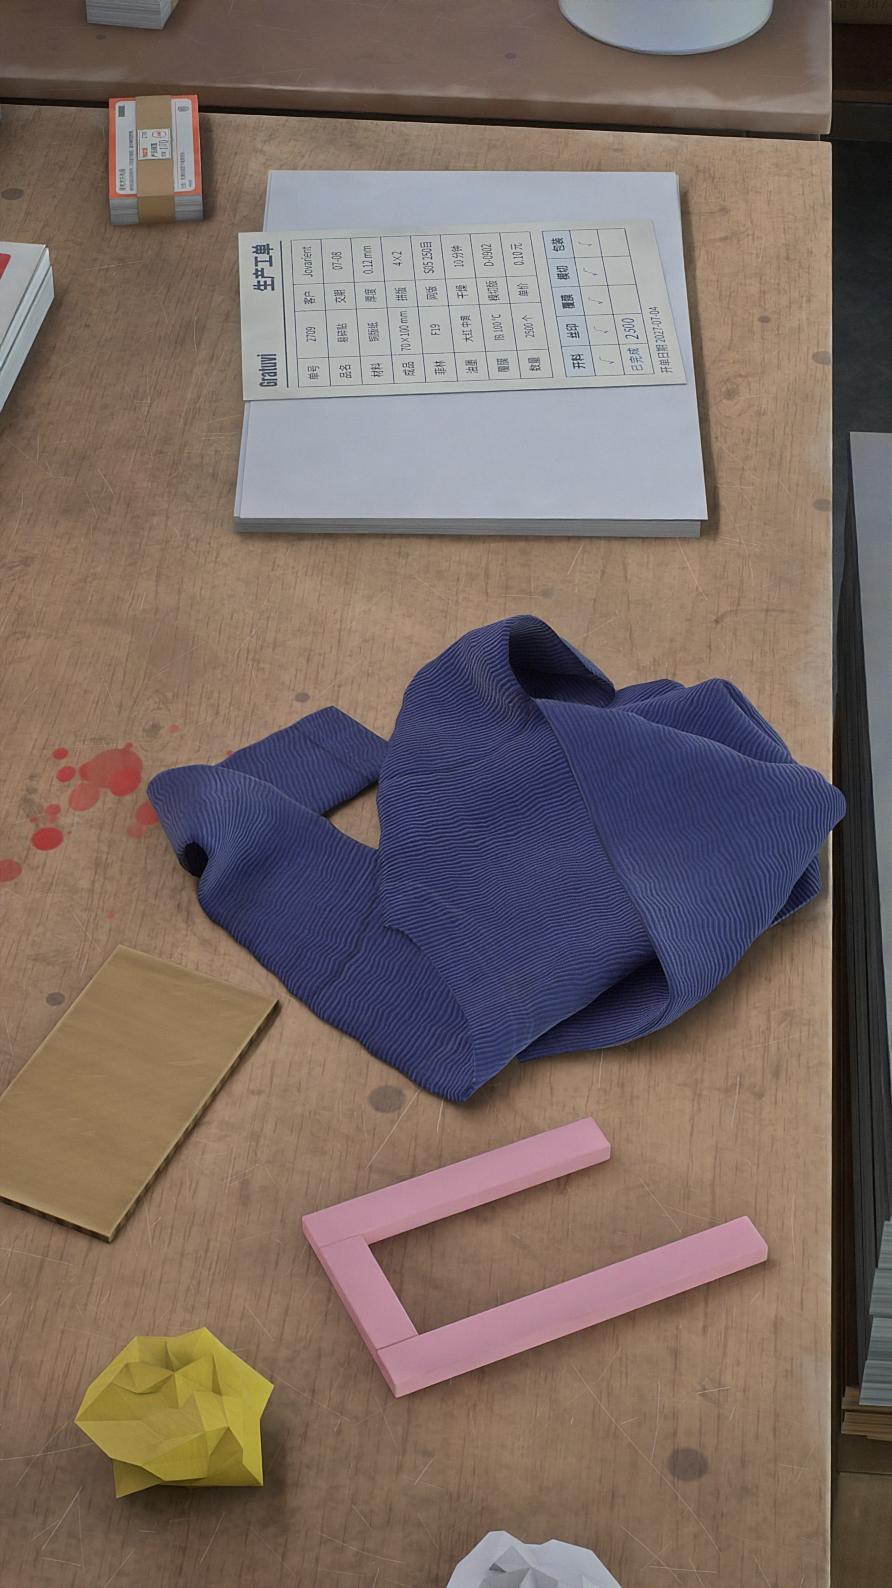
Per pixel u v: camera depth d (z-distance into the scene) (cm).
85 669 134.6
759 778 123.6
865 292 293.0
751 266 158.2
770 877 121.7
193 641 136.0
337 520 141.3
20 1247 110.8
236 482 144.6
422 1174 113.3
